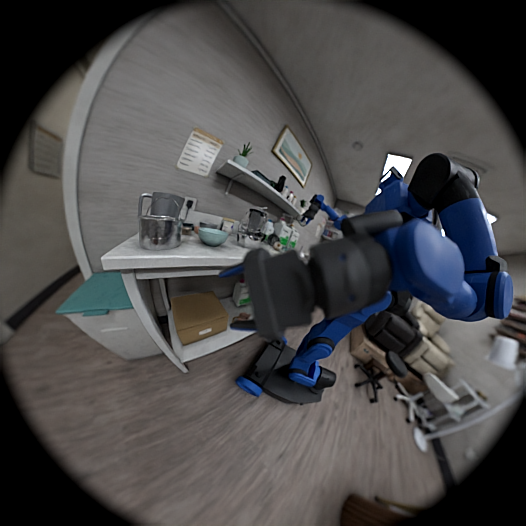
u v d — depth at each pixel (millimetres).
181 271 213
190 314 494
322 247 86
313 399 354
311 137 572
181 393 249
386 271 51
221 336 637
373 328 814
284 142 500
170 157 198
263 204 823
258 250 120
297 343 1036
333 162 915
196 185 404
